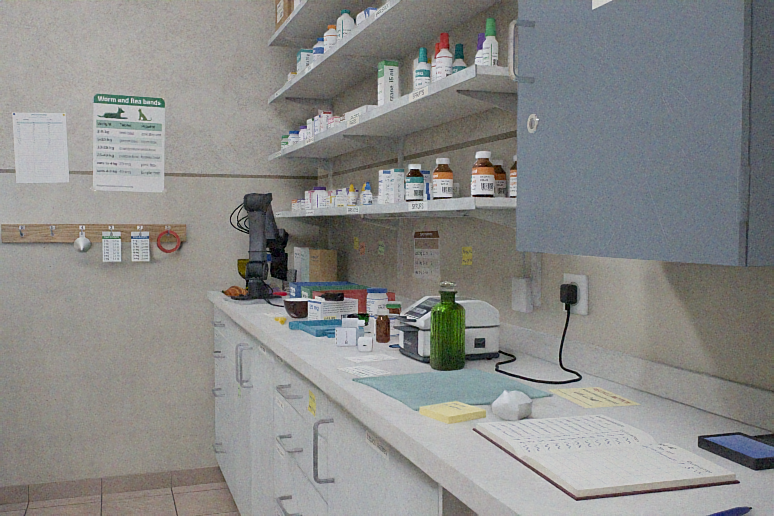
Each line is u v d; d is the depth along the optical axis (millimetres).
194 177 3499
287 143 3475
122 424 3449
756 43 835
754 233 847
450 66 1820
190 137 3485
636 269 1449
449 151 2248
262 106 3586
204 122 3502
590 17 1097
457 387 1432
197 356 3544
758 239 849
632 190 1014
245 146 3569
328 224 3468
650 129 978
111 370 3422
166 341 3494
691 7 904
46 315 3322
